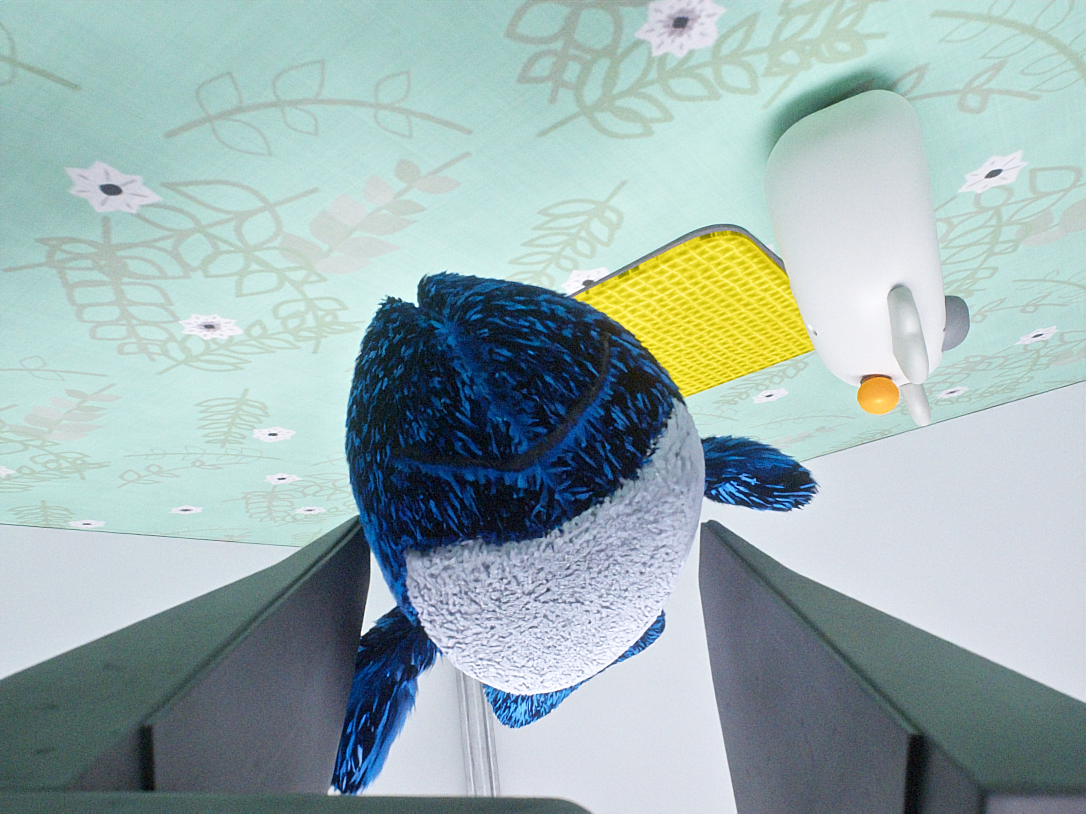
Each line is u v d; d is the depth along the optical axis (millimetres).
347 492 675
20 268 310
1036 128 318
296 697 98
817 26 250
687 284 392
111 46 219
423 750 895
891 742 68
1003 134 319
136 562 697
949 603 695
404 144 274
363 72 241
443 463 105
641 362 116
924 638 84
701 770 795
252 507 677
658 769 823
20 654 601
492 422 103
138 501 616
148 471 554
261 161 272
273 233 312
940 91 288
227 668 79
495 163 291
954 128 310
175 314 359
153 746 65
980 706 69
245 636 83
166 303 349
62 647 626
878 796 71
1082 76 291
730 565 115
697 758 800
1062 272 455
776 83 272
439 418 105
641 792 828
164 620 86
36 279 318
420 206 309
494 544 102
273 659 91
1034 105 304
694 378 519
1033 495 675
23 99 232
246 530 749
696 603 838
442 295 127
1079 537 649
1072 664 633
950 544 705
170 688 70
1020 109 305
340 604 116
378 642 132
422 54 238
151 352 390
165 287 337
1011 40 268
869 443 767
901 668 77
